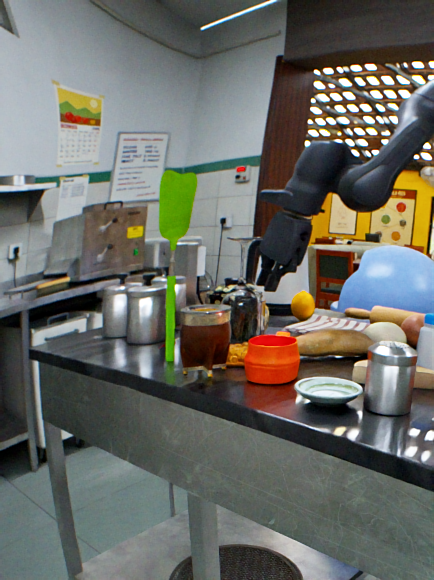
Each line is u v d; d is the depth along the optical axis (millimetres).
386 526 727
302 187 937
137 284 1115
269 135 2569
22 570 1753
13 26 1821
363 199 901
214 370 912
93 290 2285
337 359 1029
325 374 930
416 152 866
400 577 746
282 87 2383
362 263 1818
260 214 2847
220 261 3154
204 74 2575
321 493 767
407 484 684
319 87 6817
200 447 875
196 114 2759
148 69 2310
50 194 2262
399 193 9552
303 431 717
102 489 2321
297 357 868
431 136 851
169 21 2277
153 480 2431
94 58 2064
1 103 1842
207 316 809
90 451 2658
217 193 2953
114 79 2187
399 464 655
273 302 1396
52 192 2266
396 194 9594
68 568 1401
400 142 844
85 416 1056
